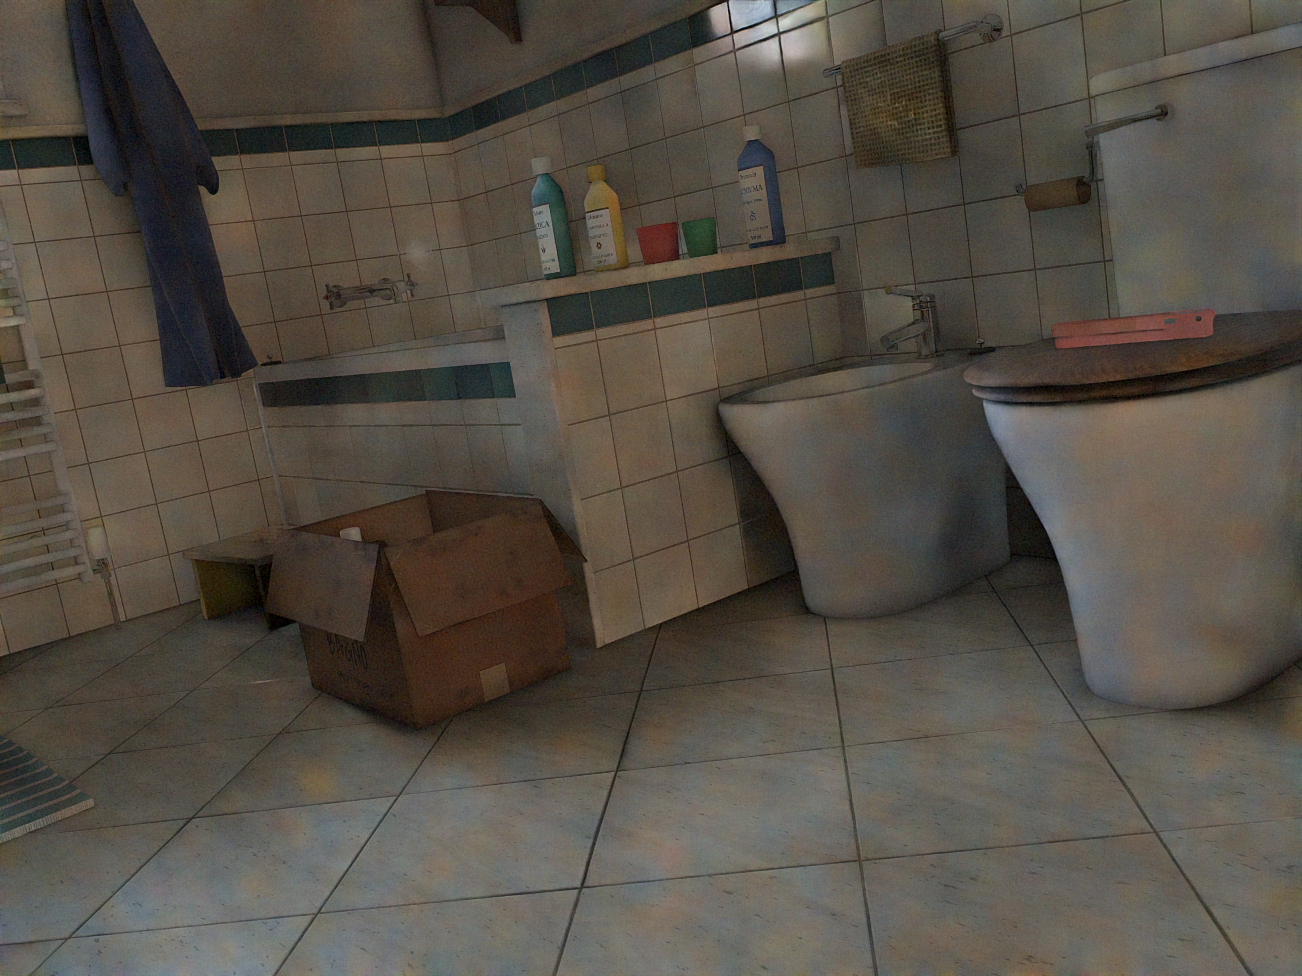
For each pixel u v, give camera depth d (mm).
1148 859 1173
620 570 2164
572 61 2961
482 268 3516
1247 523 1444
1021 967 1036
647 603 2205
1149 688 1506
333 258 3294
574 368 2085
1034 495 1506
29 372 2743
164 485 3034
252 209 3150
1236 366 1335
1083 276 2057
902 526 2033
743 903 1211
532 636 1991
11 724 2252
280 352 3211
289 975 1213
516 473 2262
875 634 1972
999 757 1447
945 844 1264
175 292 2684
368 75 3350
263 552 2651
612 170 2958
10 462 2814
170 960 1282
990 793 1360
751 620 2158
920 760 1474
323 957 1237
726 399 2087
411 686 1854
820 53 2381
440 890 1339
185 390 3059
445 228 3506
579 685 1955
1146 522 1417
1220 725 1438
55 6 2849
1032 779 1377
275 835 1560
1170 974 995
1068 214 2052
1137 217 1759
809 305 2443
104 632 2898
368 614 1807
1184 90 1663
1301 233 1593
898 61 2146
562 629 2028
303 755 1836
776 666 1894
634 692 1880
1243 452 1385
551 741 1730
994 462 2174
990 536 2201
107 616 2960
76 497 2906
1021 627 1893
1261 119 1596
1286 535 1512
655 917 1211
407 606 1801
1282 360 1368
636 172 2890
